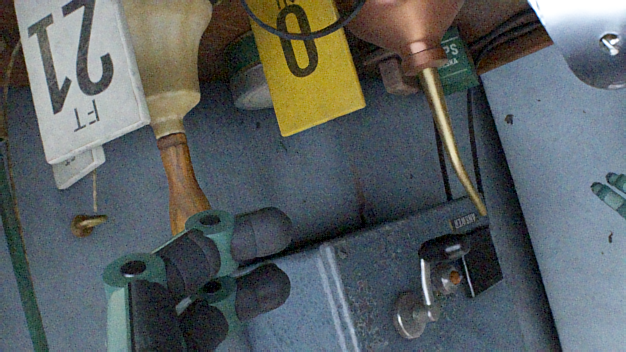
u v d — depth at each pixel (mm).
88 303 394
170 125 332
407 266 457
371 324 410
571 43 224
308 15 341
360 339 399
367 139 666
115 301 119
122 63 229
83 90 237
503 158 901
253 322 465
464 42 583
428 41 353
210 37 411
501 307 544
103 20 232
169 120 332
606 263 768
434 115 361
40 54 246
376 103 698
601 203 764
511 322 550
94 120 235
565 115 782
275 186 548
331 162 612
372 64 537
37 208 385
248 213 150
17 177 381
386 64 528
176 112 333
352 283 408
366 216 620
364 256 424
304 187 574
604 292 774
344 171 623
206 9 339
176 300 132
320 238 572
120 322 112
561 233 804
